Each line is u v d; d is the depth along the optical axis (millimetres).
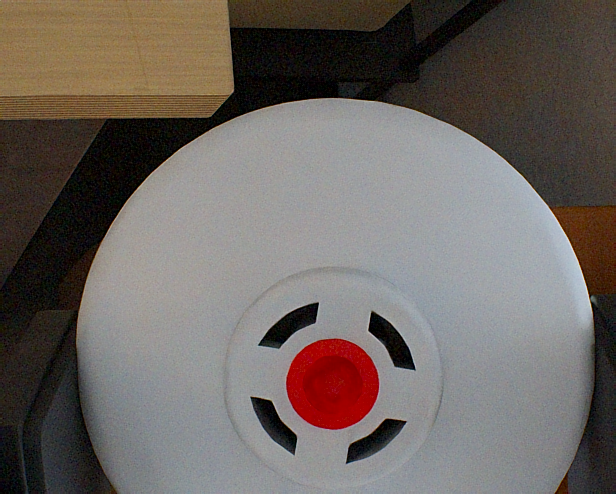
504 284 157
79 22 422
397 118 159
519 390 157
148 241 160
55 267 1309
